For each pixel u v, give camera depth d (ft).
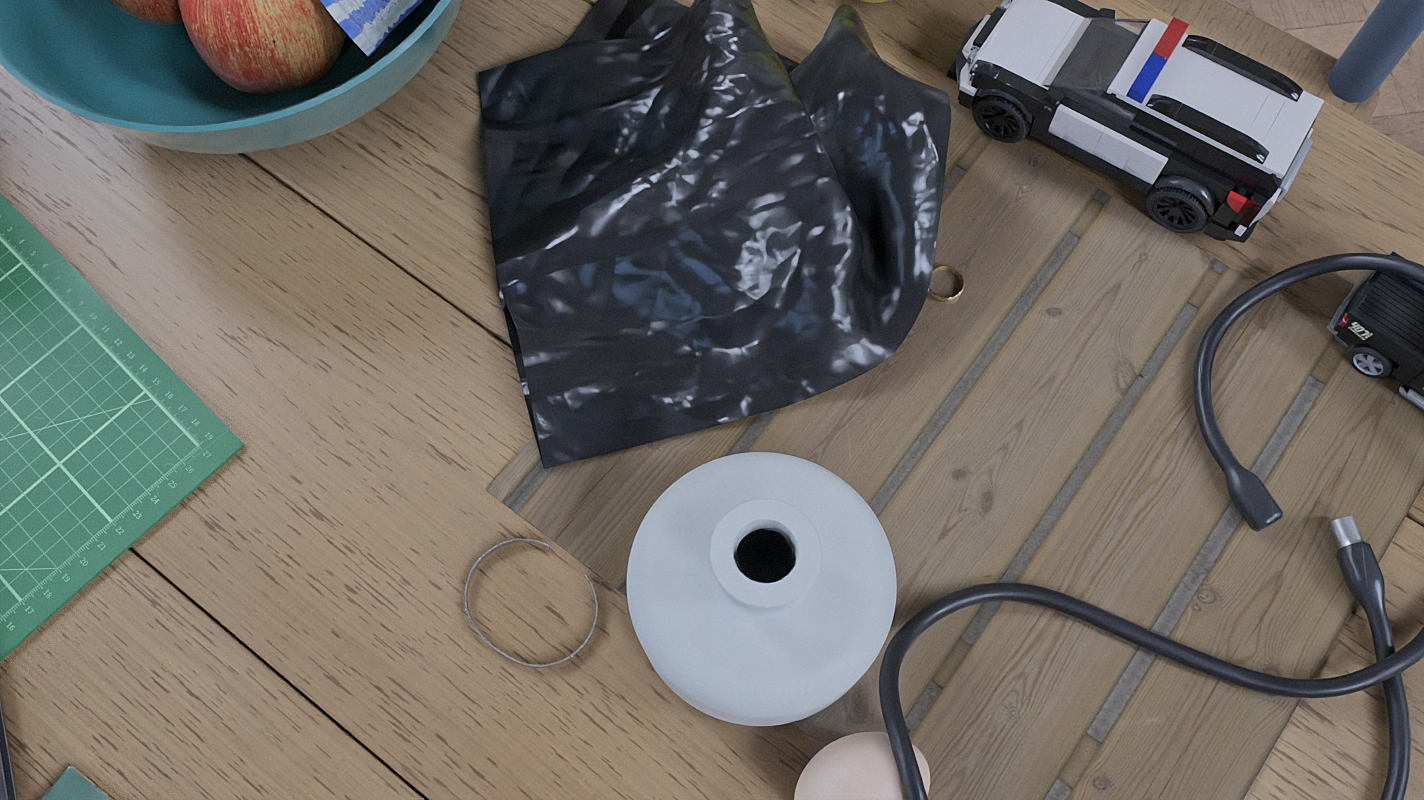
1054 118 1.990
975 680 1.790
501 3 2.241
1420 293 1.927
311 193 2.101
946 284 2.022
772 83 1.934
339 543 1.878
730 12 1.995
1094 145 1.988
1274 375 1.958
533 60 2.148
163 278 2.044
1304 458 1.908
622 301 1.999
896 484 1.899
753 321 1.963
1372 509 1.877
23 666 1.815
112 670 1.812
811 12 2.226
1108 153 1.985
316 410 1.957
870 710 1.776
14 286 2.031
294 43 1.922
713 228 1.938
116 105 2.028
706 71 1.978
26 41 1.980
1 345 1.993
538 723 1.779
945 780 1.741
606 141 2.091
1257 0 5.241
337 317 2.015
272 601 1.846
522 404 1.957
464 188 2.101
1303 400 1.943
